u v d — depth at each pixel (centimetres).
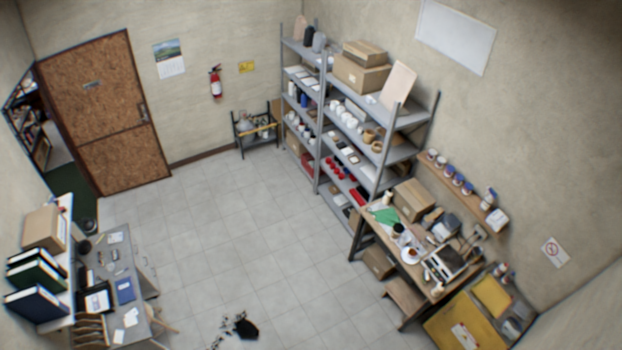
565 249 135.7
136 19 240.5
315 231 328.8
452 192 201.5
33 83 415.0
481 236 199.3
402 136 253.2
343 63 230.8
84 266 192.2
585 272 122.7
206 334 242.6
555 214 139.4
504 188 173.4
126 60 252.2
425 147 235.0
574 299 120.9
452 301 197.5
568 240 132.9
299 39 296.3
